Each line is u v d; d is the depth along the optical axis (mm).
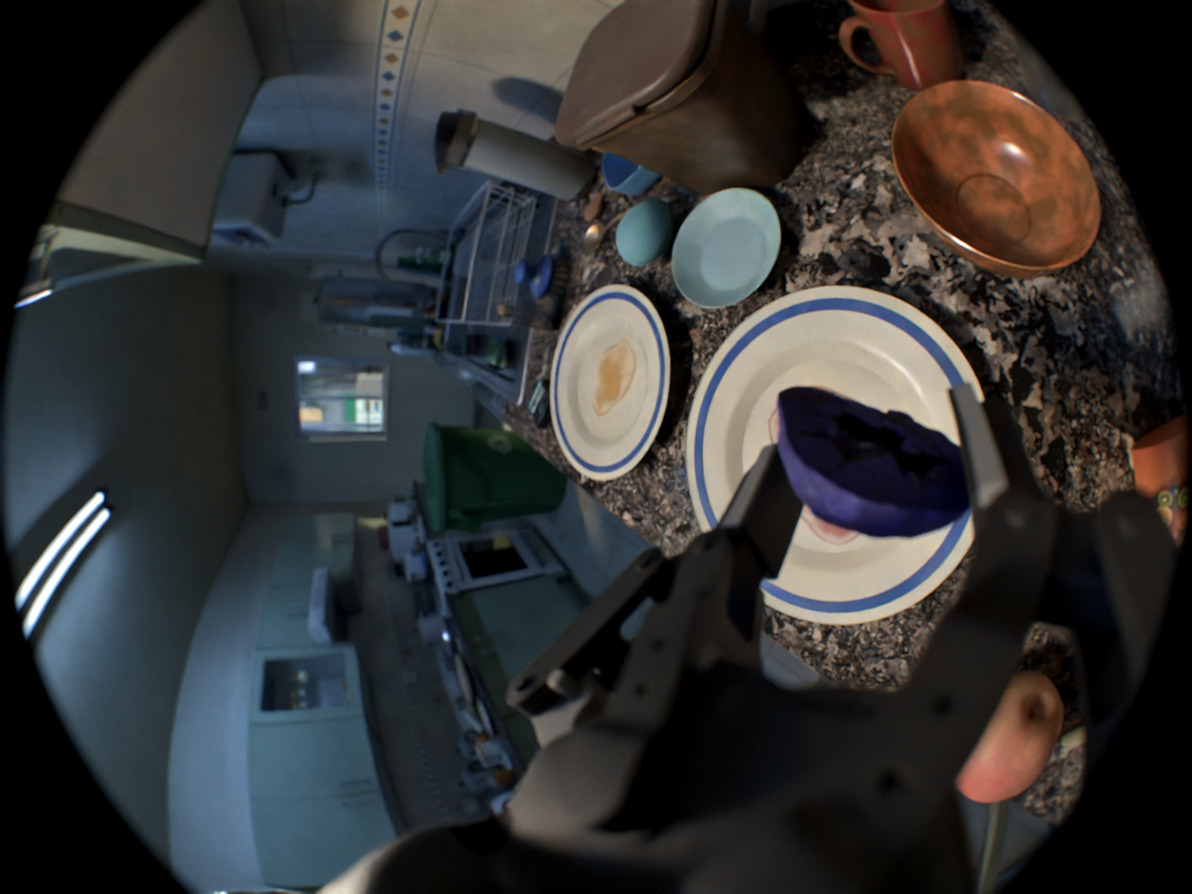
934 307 133
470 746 1218
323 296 977
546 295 517
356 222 920
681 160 208
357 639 1736
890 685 148
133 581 566
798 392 88
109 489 482
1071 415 59
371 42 156
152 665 502
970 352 117
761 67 121
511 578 1966
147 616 607
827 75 132
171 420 1109
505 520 2653
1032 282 69
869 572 168
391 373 3128
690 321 308
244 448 2347
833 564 194
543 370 565
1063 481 65
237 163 273
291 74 148
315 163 437
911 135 87
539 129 425
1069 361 56
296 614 1382
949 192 96
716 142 168
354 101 271
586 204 448
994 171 60
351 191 640
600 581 1940
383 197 718
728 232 256
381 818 644
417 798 943
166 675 586
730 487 266
